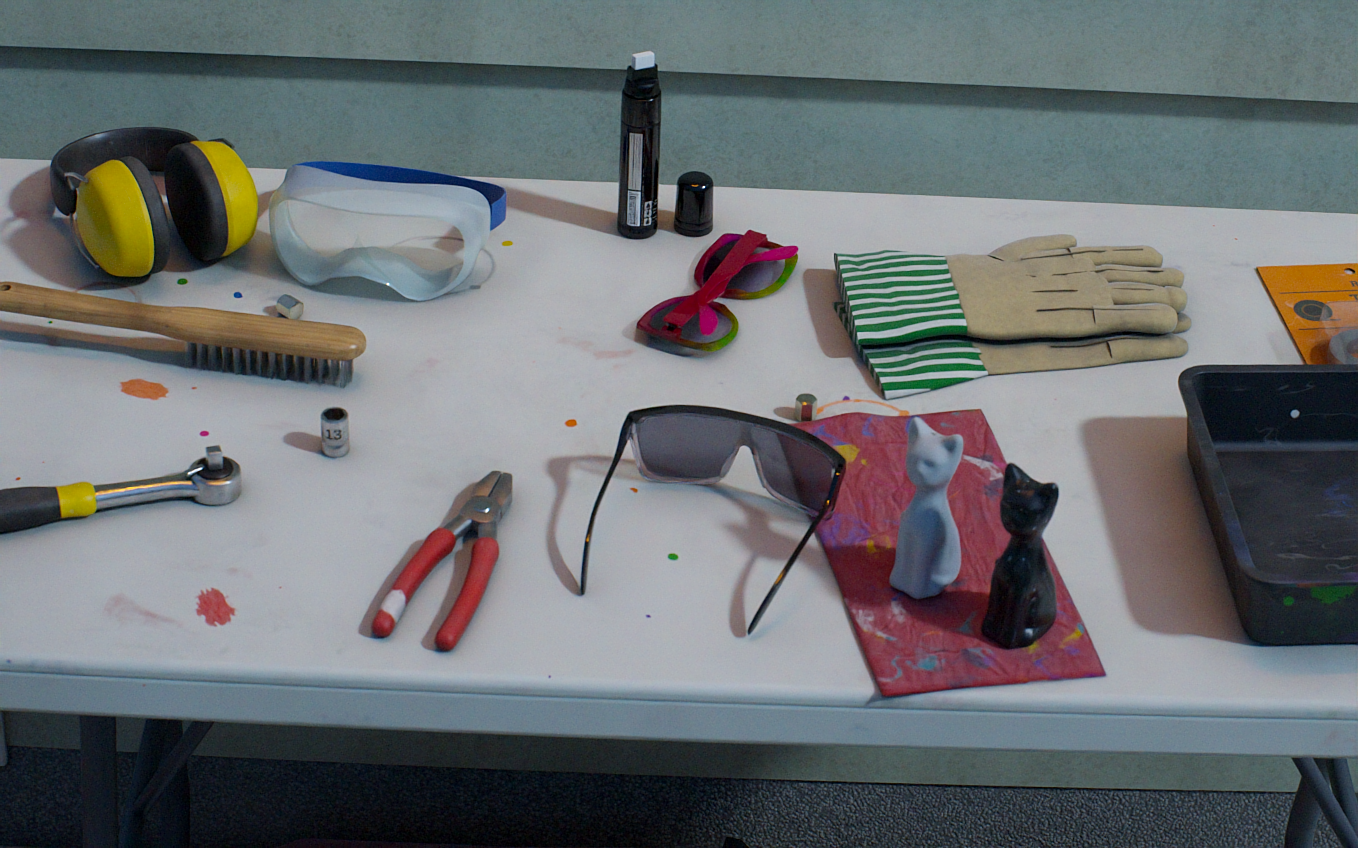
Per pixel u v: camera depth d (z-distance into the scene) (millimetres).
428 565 1906
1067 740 1873
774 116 2397
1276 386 2077
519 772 2712
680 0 2341
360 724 1848
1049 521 1856
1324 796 2289
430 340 2142
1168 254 2312
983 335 2171
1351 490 2057
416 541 1944
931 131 2408
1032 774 2733
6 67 2350
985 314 2179
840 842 2766
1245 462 2077
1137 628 1920
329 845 2612
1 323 2121
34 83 2357
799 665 1866
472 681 1835
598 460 2034
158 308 2084
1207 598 1952
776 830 2756
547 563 1935
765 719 1856
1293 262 2315
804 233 2301
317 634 1857
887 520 1996
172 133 2288
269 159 2392
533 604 1898
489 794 2724
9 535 1915
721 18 2348
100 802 2057
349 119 2381
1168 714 1866
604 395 2100
